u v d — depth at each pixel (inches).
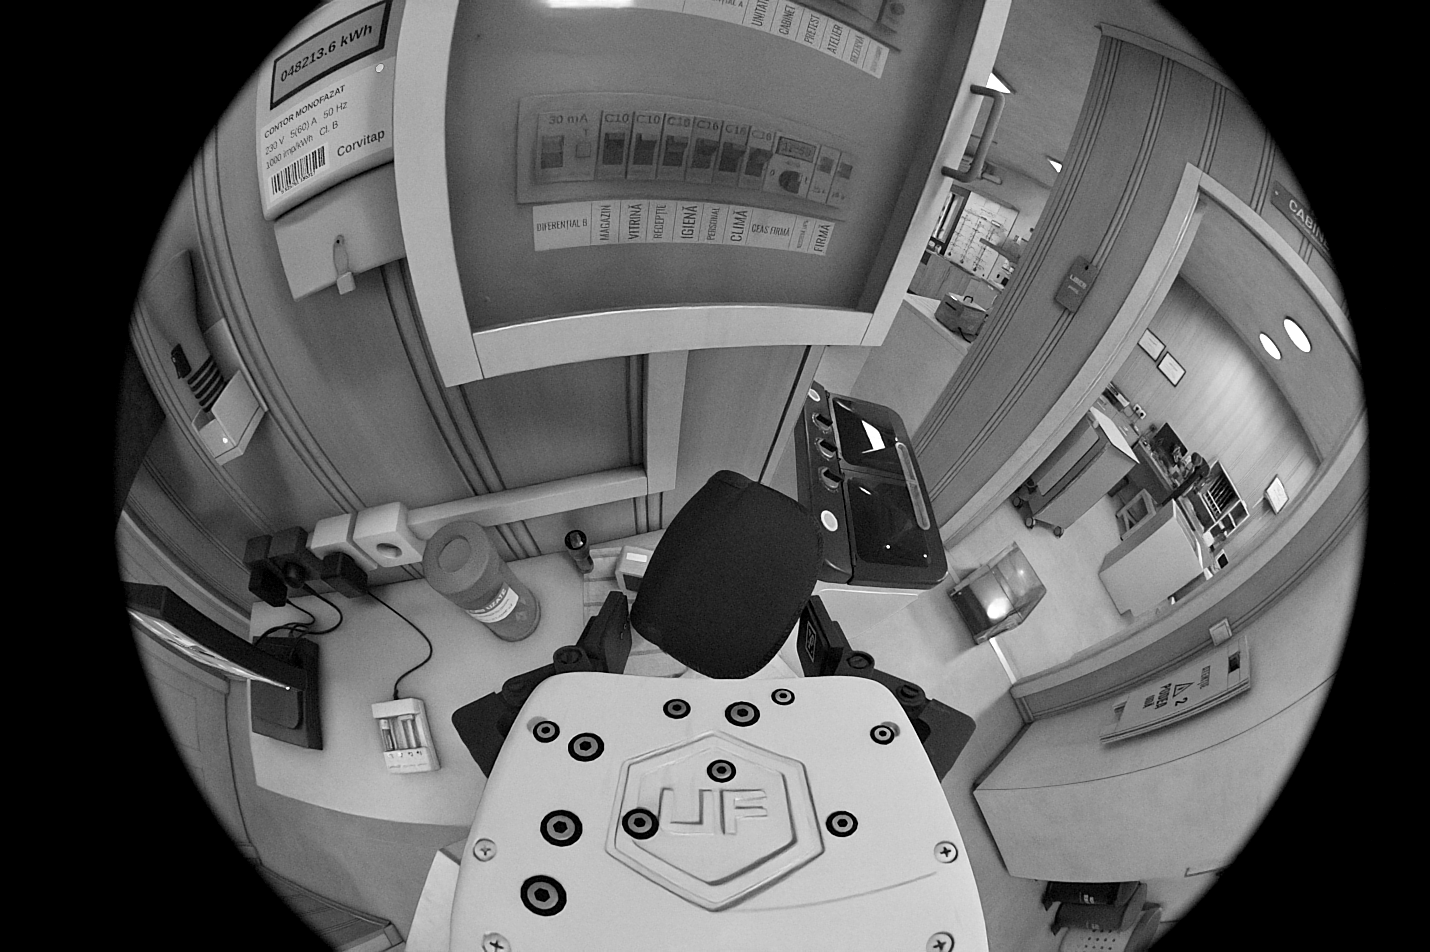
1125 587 62.16
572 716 2.55
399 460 11.24
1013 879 20.46
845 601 33.18
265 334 3.92
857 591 31.25
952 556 67.02
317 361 6.24
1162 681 17.73
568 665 3.87
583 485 16.83
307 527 9.79
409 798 8.21
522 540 19.22
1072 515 71.63
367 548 11.39
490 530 17.31
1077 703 34.02
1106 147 15.54
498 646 16.58
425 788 9.20
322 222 2.97
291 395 6.04
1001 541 72.60
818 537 5.53
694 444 18.99
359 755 8.15
